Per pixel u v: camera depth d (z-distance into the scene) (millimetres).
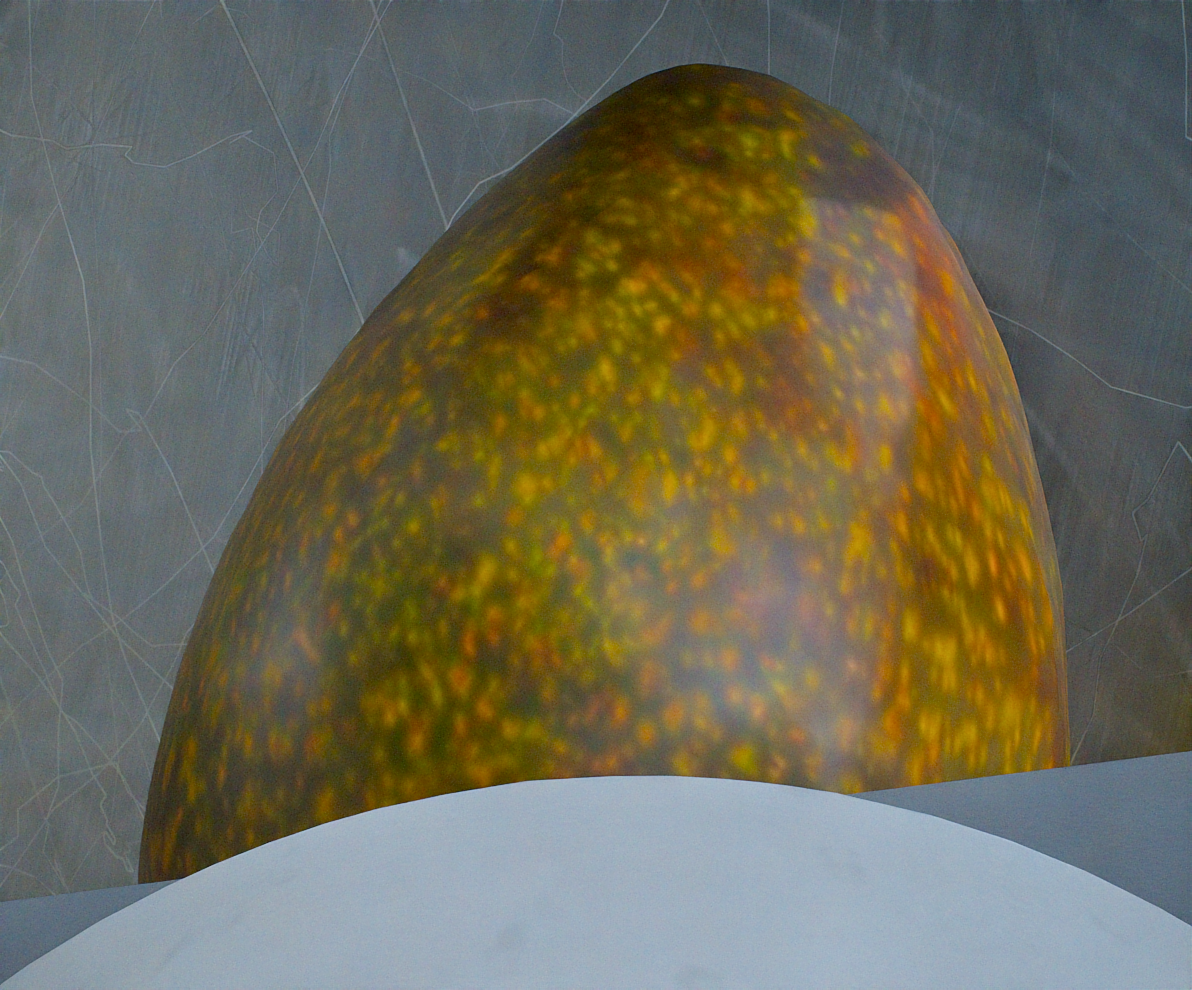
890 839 99
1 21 314
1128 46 282
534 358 236
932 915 93
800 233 248
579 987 84
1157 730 282
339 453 239
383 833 100
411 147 302
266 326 306
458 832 99
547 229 246
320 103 304
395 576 228
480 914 91
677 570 227
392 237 302
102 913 182
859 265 248
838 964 87
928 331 247
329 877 97
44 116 313
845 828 99
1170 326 281
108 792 312
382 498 232
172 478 309
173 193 309
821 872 94
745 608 226
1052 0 284
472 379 235
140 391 310
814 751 224
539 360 235
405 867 96
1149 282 282
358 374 245
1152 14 281
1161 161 281
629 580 226
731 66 292
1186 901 161
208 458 308
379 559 230
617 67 295
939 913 93
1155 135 281
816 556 229
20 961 175
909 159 288
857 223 252
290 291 305
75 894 186
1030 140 284
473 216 259
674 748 222
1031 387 285
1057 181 284
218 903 99
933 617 233
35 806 314
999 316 286
